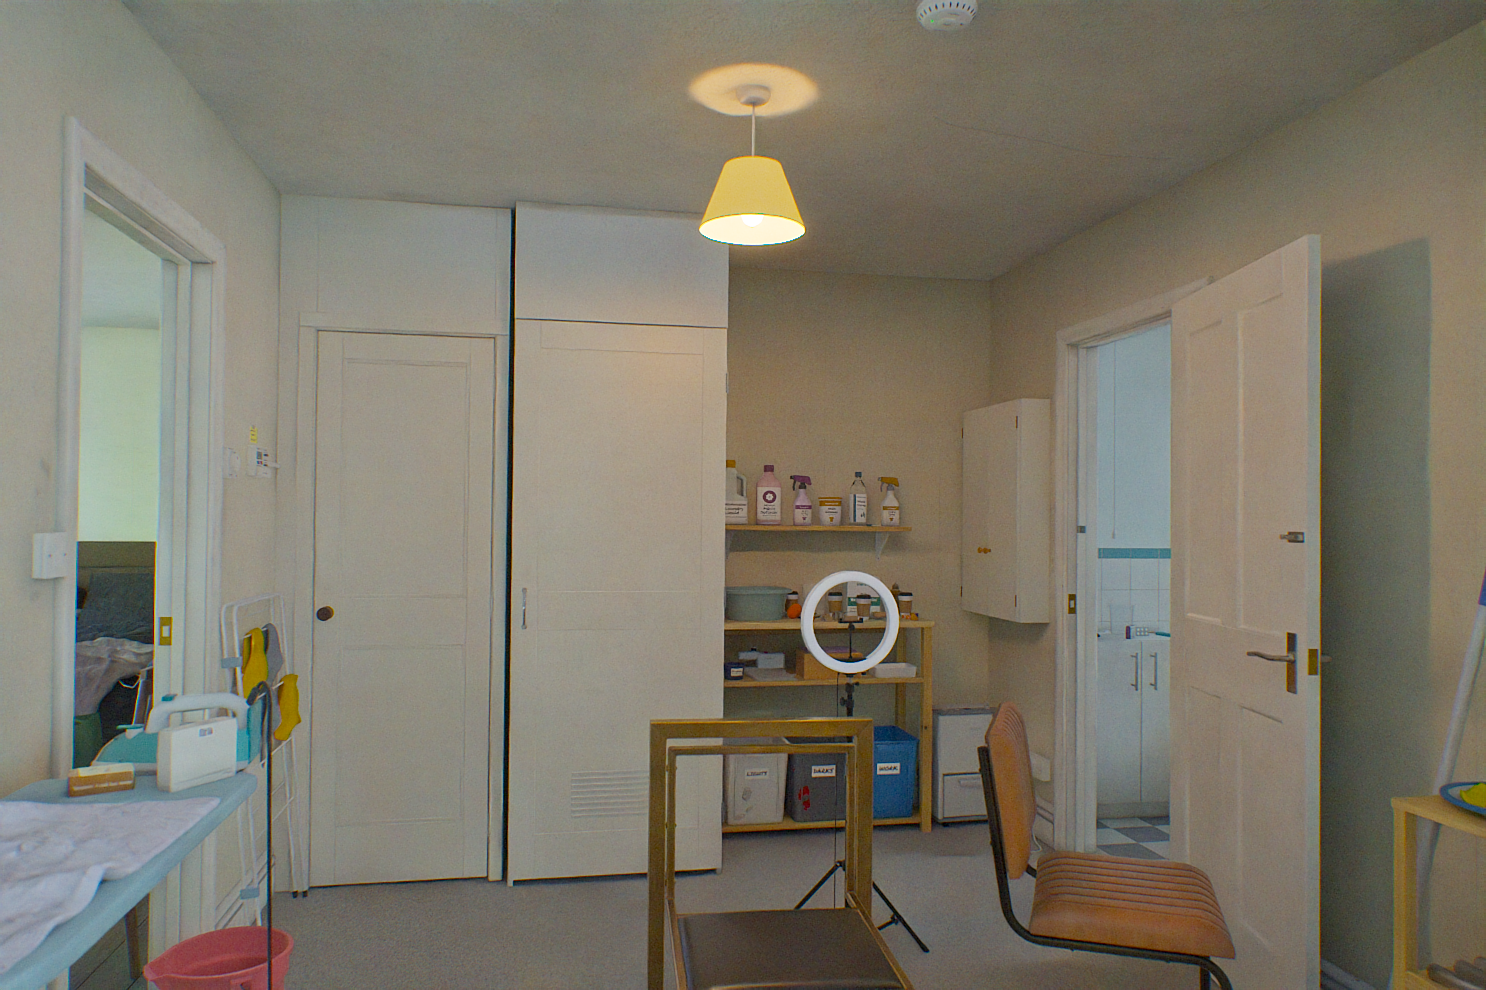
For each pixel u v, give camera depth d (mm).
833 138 3016
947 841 4183
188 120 2666
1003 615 4284
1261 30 2328
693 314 3756
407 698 3655
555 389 3661
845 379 4655
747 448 4564
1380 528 2535
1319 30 2325
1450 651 2335
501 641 3694
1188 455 3129
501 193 3564
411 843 3641
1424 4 2204
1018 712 2627
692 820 3735
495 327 3704
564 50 2463
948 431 4747
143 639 5086
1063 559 4061
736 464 4553
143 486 6267
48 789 1650
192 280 2850
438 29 2362
